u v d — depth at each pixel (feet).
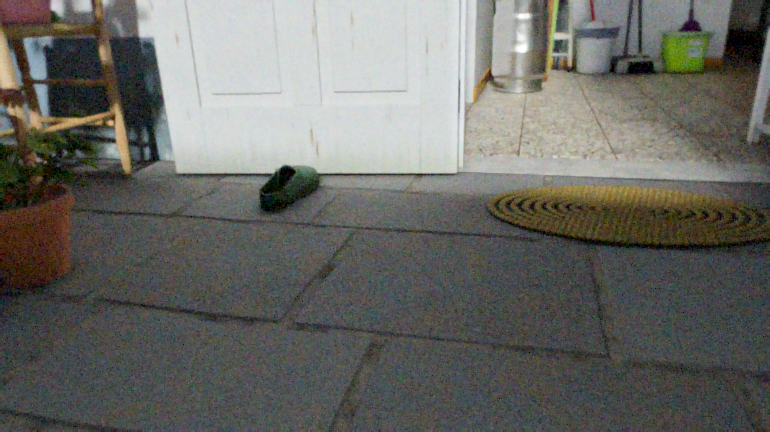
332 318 3.063
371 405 2.374
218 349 2.811
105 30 5.468
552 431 2.200
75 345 2.892
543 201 4.637
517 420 2.261
